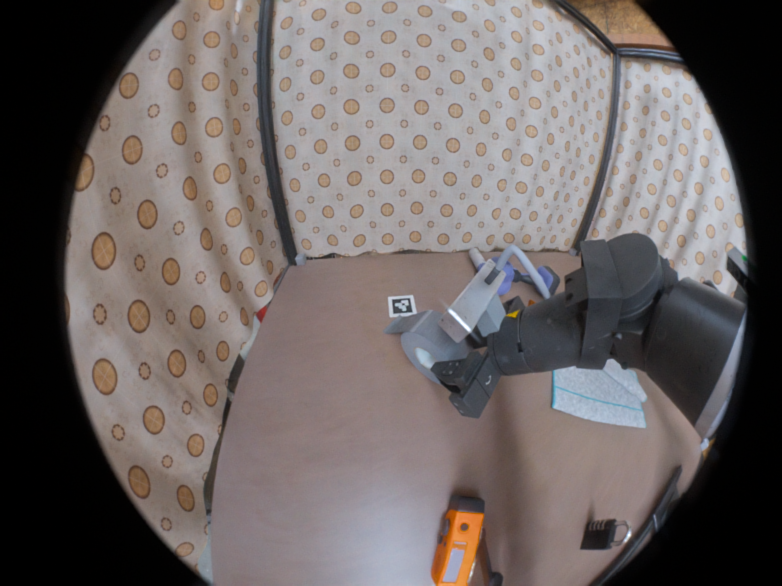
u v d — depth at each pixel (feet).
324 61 1.040
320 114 1.331
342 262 2.029
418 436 0.852
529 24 0.806
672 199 0.744
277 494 0.518
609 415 0.708
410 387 1.069
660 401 0.578
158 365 0.378
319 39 0.899
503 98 1.346
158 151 0.334
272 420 0.815
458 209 1.958
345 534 0.443
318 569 0.268
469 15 0.824
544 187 1.919
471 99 1.334
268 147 1.249
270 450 0.684
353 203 1.818
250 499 0.443
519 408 0.928
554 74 1.108
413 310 1.545
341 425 0.871
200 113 0.532
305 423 0.847
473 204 1.991
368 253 7.838
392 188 1.804
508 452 0.743
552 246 2.522
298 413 0.882
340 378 1.086
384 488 0.643
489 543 0.392
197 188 0.683
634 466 0.367
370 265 1.998
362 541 0.427
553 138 1.568
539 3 0.585
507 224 2.223
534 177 1.822
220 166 0.829
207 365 0.751
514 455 0.724
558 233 2.393
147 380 0.288
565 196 2.040
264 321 1.360
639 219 1.292
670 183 0.710
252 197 1.323
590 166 1.736
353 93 1.253
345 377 1.094
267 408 0.861
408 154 1.653
